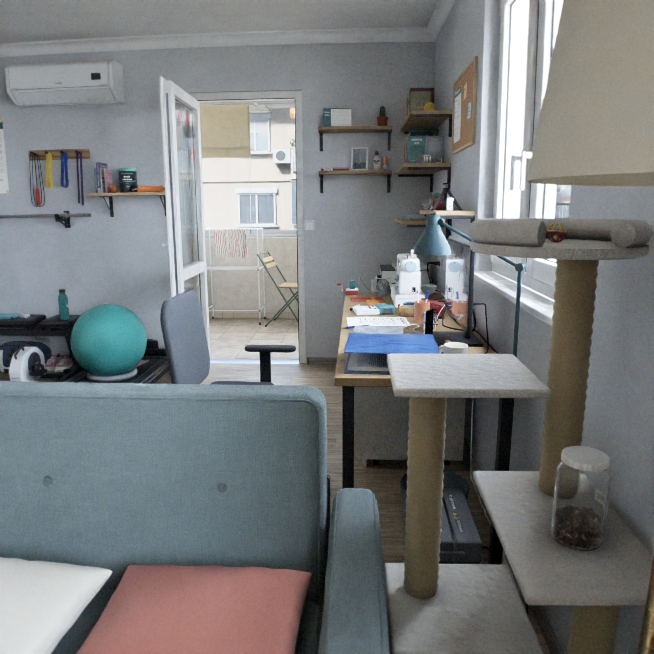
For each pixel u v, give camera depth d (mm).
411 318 2801
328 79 4226
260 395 1271
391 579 1410
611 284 1281
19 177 4505
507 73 2464
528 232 984
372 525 1240
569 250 962
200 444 1266
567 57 529
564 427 1221
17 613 1018
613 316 1270
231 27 4017
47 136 4426
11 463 1300
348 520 1251
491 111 2620
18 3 3404
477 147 2721
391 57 4169
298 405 1256
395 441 2767
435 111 3423
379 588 1038
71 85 4128
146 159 4422
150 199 4484
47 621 1031
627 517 1188
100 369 3876
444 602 1322
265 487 1265
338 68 4206
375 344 1969
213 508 1278
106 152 4427
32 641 978
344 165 4349
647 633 670
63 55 4292
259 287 6184
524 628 1230
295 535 1279
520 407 2000
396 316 2855
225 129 5250
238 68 4245
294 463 1260
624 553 1044
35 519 1315
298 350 5134
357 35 4123
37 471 1299
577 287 1156
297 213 4473
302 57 4204
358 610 965
